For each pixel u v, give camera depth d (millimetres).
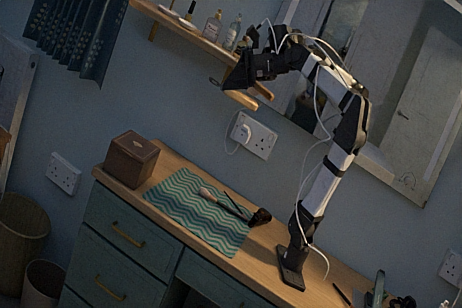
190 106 1827
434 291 1705
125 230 1409
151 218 1381
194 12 1779
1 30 1912
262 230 1640
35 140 2006
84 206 1987
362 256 1752
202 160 1843
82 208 1991
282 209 1798
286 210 1795
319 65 1430
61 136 1972
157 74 1841
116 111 1898
